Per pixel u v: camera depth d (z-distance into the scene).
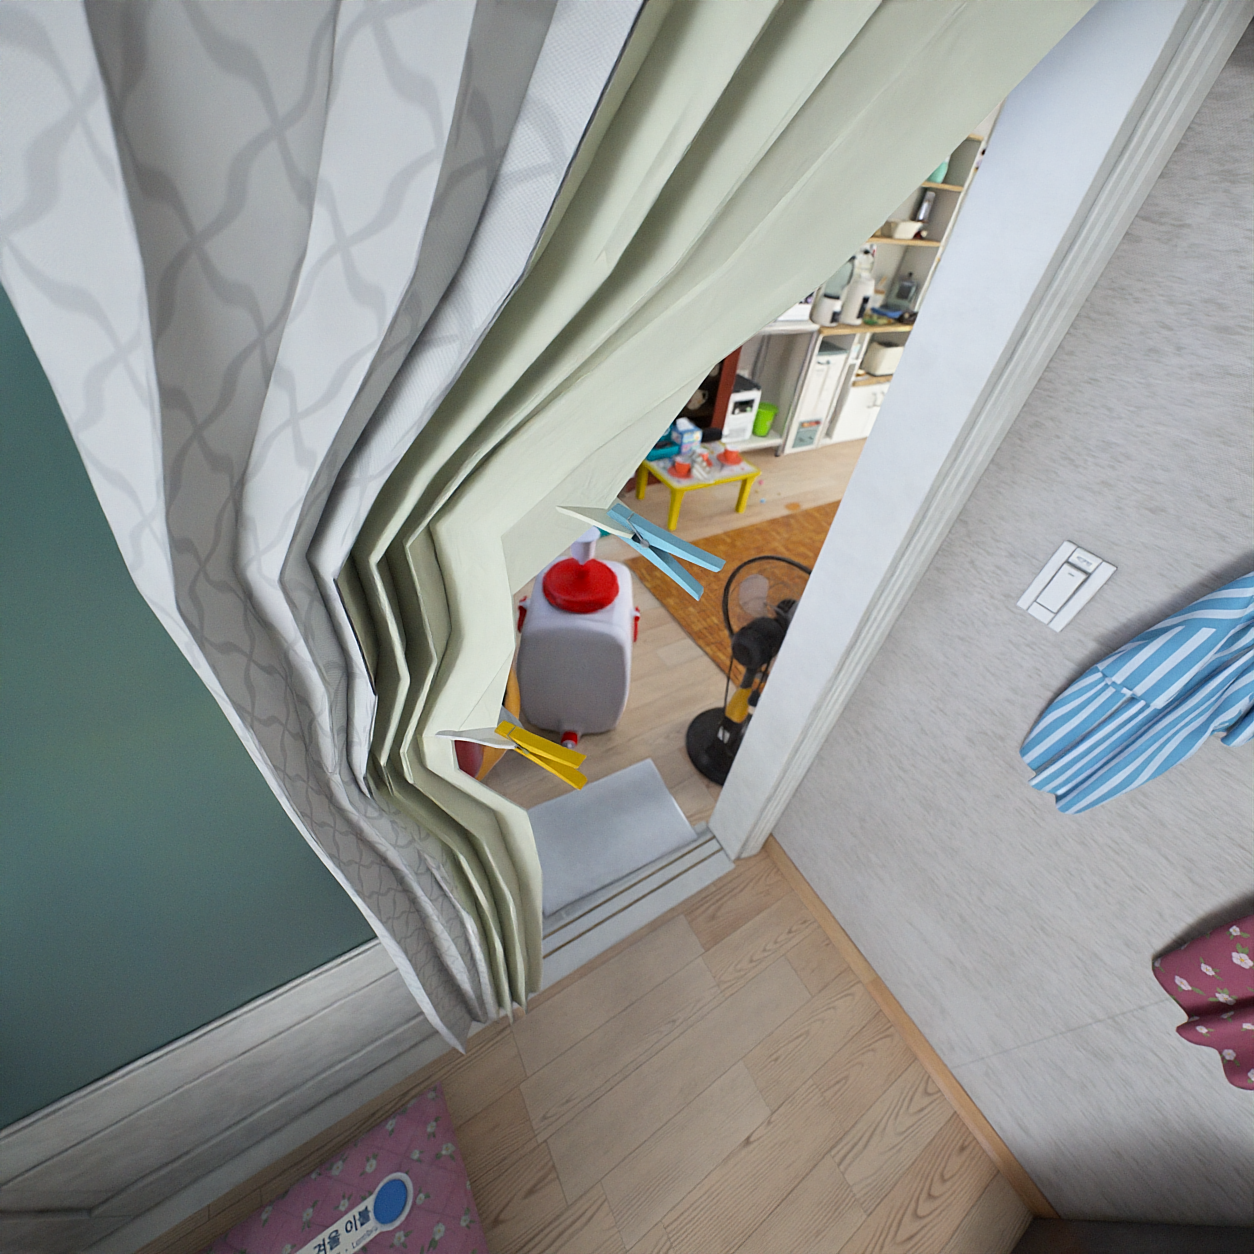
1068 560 0.744
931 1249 1.074
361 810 0.462
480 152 0.230
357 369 0.249
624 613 1.665
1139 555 0.682
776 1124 1.184
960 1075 1.216
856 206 0.342
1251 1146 0.759
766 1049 1.281
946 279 0.665
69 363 0.207
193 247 0.198
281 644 0.328
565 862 1.537
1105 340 0.652
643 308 0.318
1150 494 0.656
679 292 0.326
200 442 0.237
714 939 1.443
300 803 0.405
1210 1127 0.798
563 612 1.598
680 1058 1.249
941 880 1.106
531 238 0.254
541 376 0.313
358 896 0.501
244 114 0.188
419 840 0.521
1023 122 0.561
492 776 1.716
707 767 1.802
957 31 0.312
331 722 0.371
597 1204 1.065
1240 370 0.567
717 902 1.515
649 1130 1.153
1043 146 0.552
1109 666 0.677
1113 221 0.566
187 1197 1.007
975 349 0.659
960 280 0.652
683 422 2.975
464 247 0.252
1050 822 0.876
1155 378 0.624
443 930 0.697
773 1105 1.207
